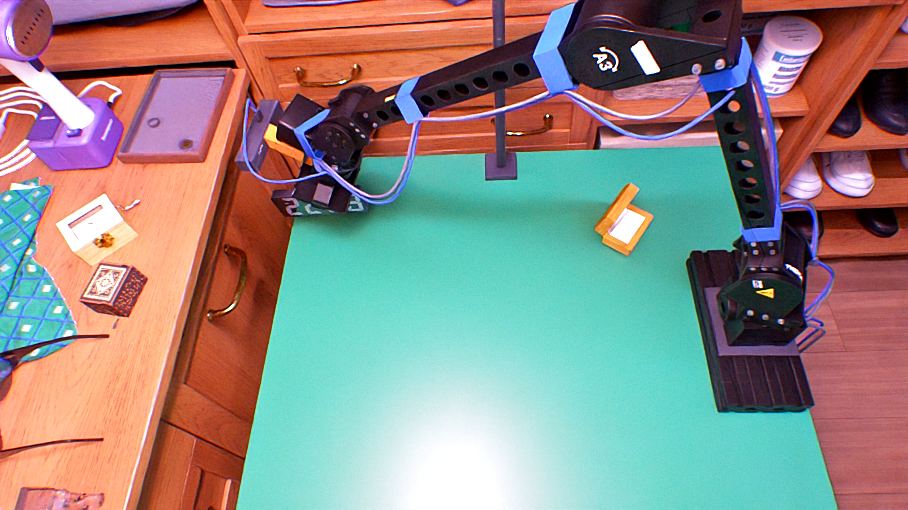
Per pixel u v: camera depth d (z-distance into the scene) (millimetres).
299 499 797
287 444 838
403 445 825
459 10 968
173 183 920
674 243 962
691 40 445
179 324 797
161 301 808
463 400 852
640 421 816
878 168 1502
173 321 790
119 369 759
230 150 975
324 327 931
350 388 875
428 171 1083
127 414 726
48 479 691
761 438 792
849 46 1050
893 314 1641
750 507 749
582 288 932
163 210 893
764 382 798
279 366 902
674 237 968
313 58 1042
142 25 1082
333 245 1013
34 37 768
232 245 1025
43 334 794
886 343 1600
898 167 1499
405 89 674
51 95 854
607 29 463
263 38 1001
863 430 1486
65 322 801
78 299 820
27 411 738
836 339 1617
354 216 1042
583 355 873
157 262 843
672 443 798
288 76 1079
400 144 1236
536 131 1142
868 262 1732
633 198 1015
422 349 899
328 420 852
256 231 1132
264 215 1175
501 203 1032
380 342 910
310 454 828
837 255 1655
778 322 728
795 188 1442
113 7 995
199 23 1071
